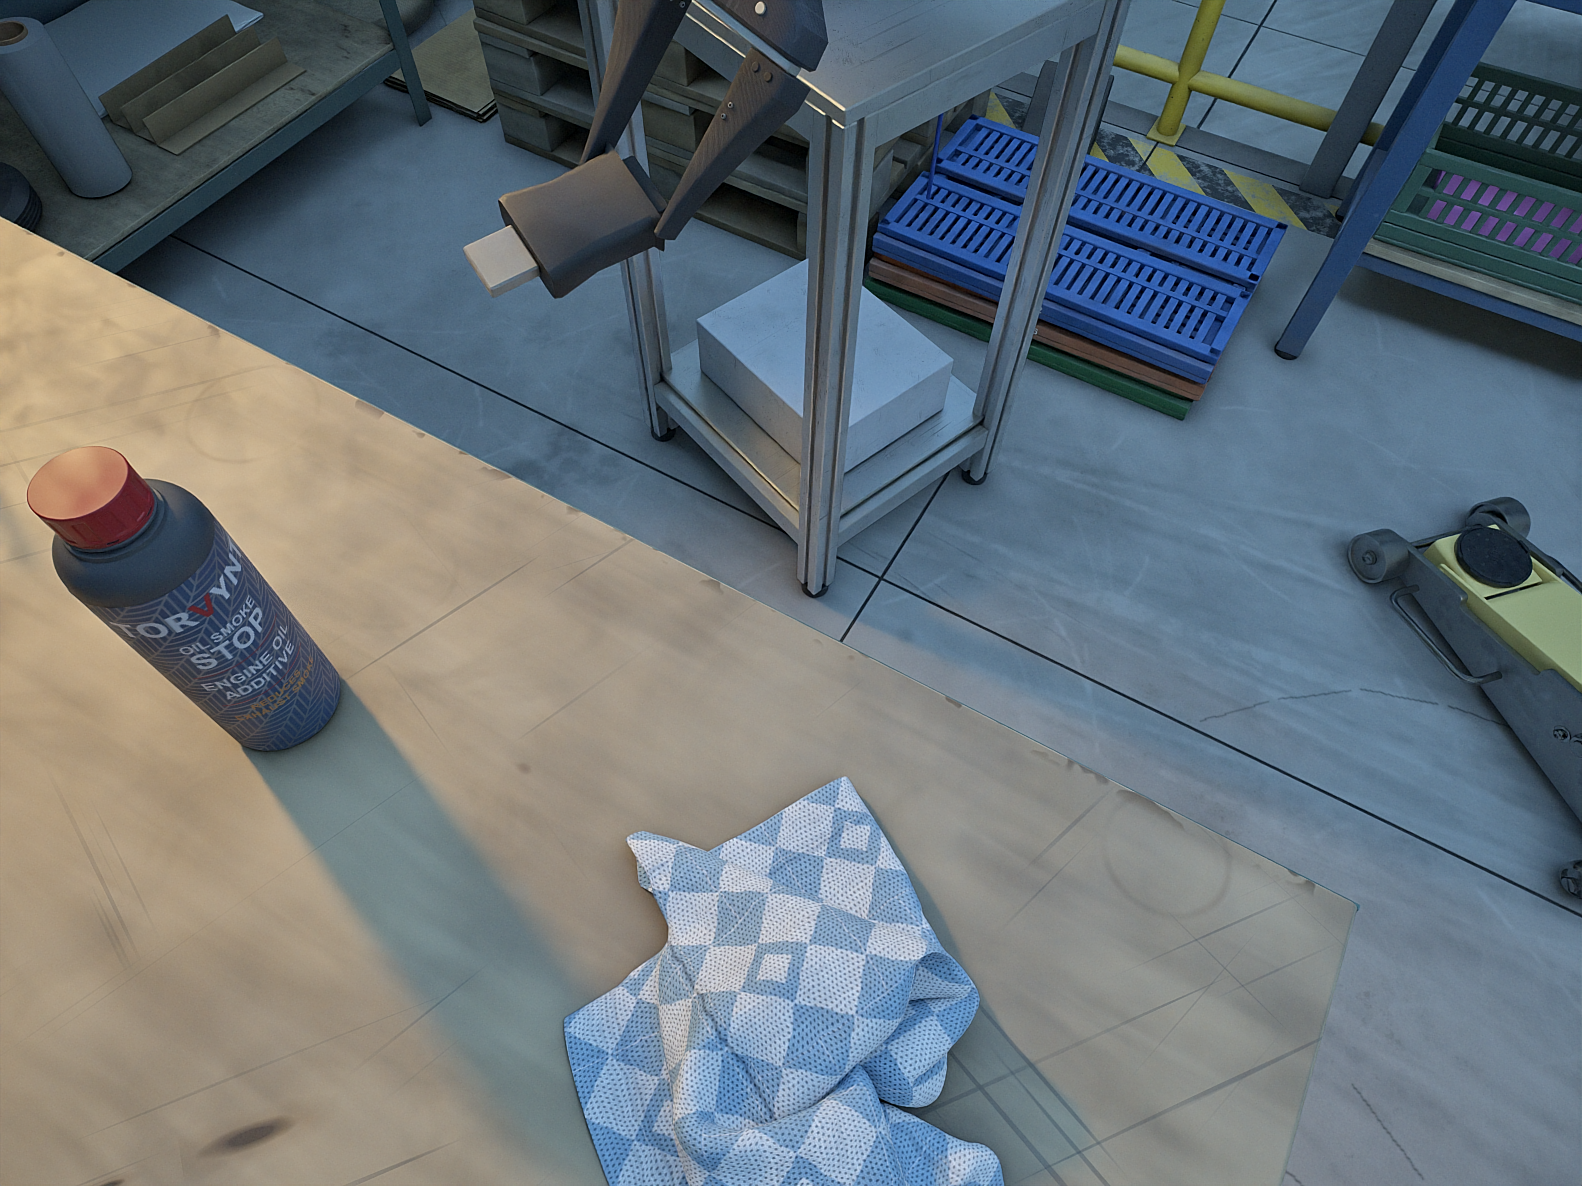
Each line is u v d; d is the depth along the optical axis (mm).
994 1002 441
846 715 512
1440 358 1765
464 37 2200
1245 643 1458
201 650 412
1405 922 1252
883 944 407
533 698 515
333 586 548
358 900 460
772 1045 393
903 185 1939
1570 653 1310
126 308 658
